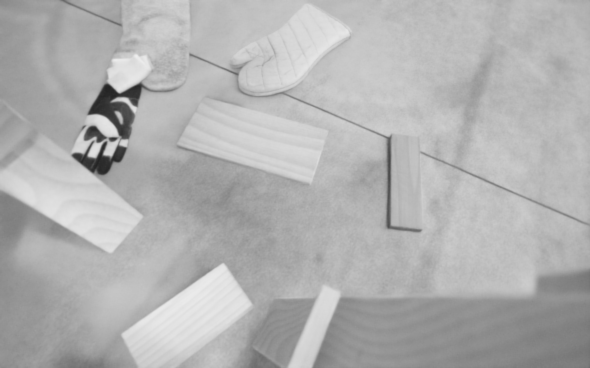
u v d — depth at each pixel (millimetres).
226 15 913
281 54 807
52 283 588
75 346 547
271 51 813
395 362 213
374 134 756
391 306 250
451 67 859
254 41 872
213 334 530
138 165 698
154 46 817
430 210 679
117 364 537
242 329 568
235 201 671
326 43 841
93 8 906
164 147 720
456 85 832
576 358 124
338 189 691
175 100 777
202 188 681
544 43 914
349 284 608
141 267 607
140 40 822
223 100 782
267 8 932
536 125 786
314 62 831
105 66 816
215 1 937
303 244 638
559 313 137
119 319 567
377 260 629
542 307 145
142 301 581
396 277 617
